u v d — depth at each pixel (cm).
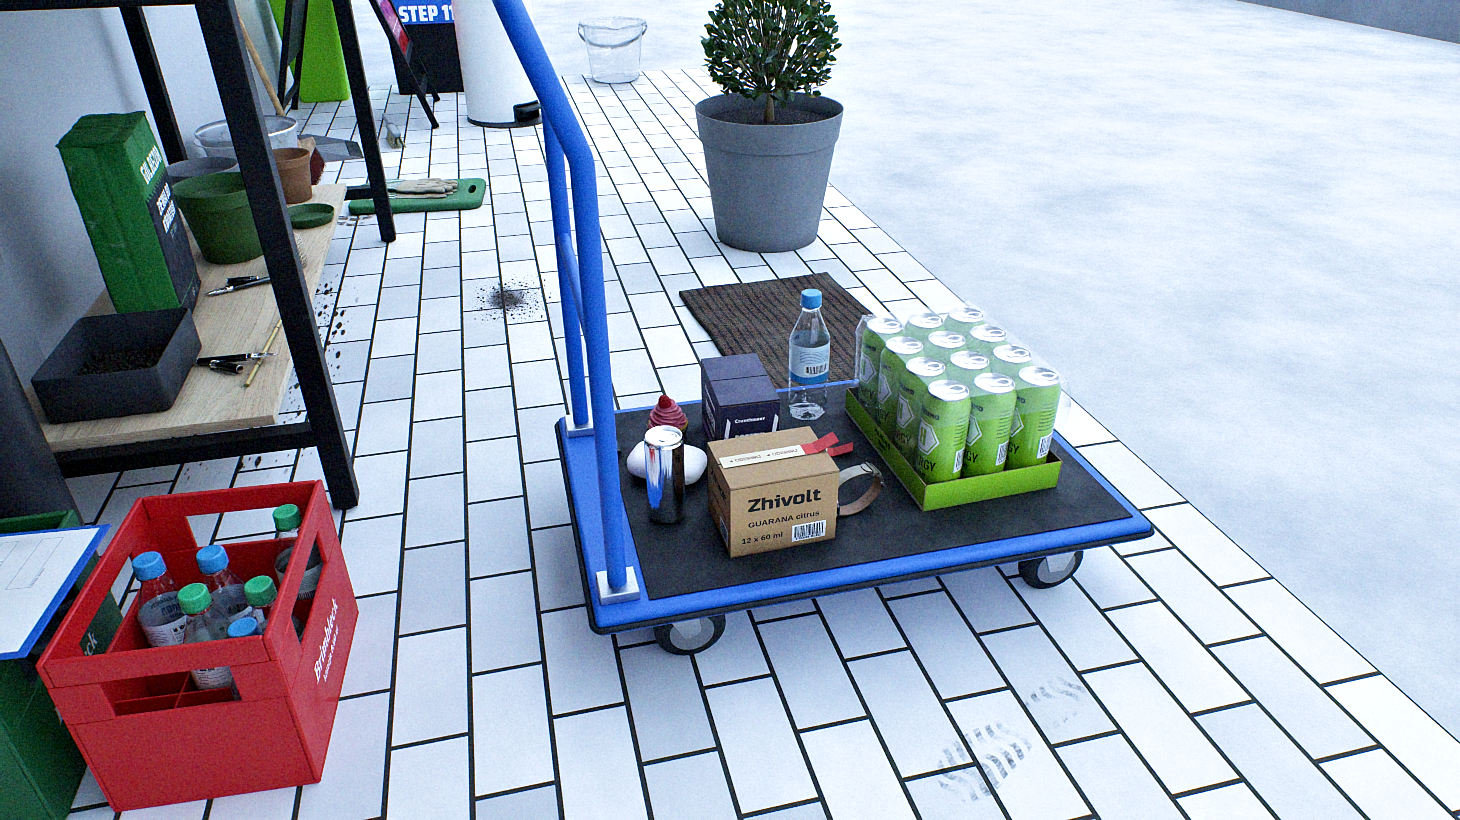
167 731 104.2
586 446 148.0
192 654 99.4
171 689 119.9
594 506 134.5
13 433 121.2
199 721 104.2
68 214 192.8
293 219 228.8
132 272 169.6
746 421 137.4
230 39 119.9
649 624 116.0
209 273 201.2
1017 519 131.1
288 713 105.9
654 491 127.4
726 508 122.0
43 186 183.7
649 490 128.1
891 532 128.7
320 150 346.7
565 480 142.0
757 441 127.6
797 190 248.5
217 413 151.3
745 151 240.5
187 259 185.1
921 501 132.4
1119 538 129.7
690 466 136.1
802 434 129.1
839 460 143.9
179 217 186.9
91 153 159.3
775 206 249.7
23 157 177.4
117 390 148.0
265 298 189.9
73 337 159.9
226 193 211.1
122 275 169.3
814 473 121.0
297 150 243.2
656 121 383.2
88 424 148.5
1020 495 136.0
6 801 103.4
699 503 134.5
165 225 173.7
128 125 167.8
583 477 140.7
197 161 225.9
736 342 210.0
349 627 131.5
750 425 137.9
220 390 157.7
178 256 179.1
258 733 106.7
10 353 173.6
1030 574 138.0
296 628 117.8
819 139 242.0
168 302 174.4
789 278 241.0
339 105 408.7
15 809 104.2
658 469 125.1
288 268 136.1
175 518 123.8
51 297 181.0
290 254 135.2
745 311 225.0
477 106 374.5
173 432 148.5
